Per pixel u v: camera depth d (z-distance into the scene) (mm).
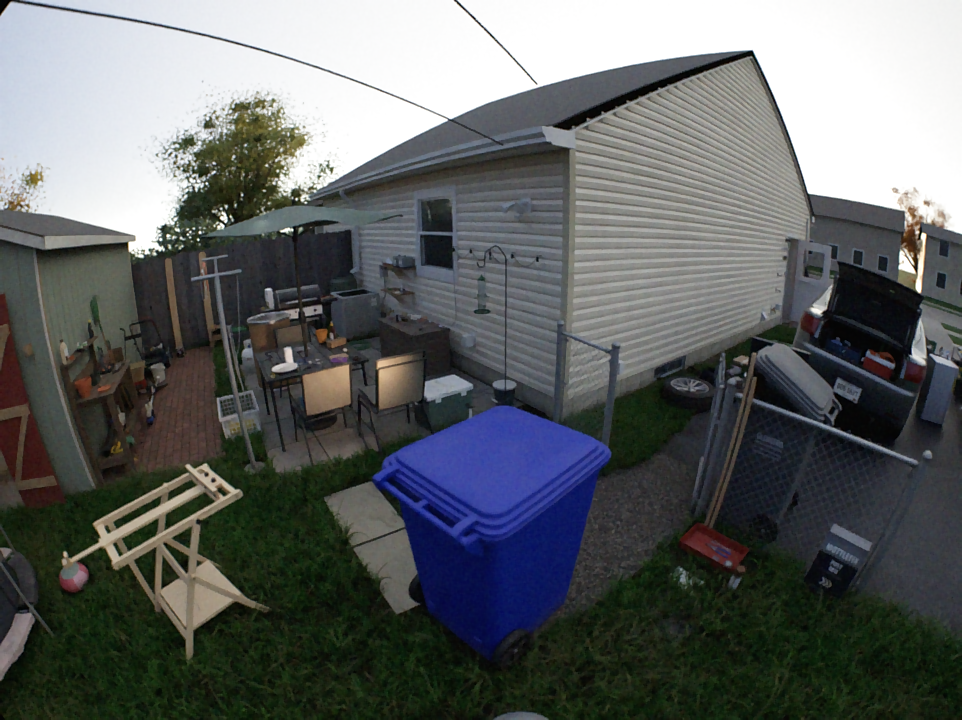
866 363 3221
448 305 5648
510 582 1580
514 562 1547
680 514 2836
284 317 4949
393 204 6445
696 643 1711
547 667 1682
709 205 5101
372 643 1840
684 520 2661
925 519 2069
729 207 5509
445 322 5802
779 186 6828
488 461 1691
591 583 2295
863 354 3757
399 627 1937
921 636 1118
